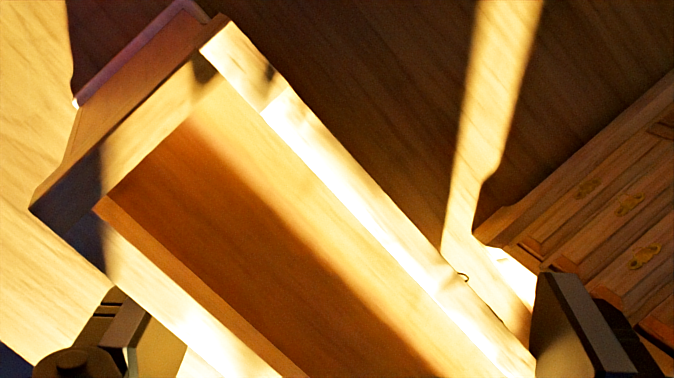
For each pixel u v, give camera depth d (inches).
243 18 8.00
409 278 5.73
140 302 4.69
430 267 5.34
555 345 5.31
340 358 5.78
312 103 8.46
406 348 5.90
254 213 5.26
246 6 7.97
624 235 7.75
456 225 9.38
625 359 4.57
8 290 8.20
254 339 5.25
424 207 9.19
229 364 4.96
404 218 5.18
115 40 7.74
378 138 8.78
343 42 8.35
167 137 4.96
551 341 5.41
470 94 8.92
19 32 7.49
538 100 9.17
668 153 8.36
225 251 5.29
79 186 4.39
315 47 8.29
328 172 4.94
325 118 8.55
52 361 4.42
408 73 8.65
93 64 7.75
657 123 8.88
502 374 6.21
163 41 6.74
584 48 9.12
